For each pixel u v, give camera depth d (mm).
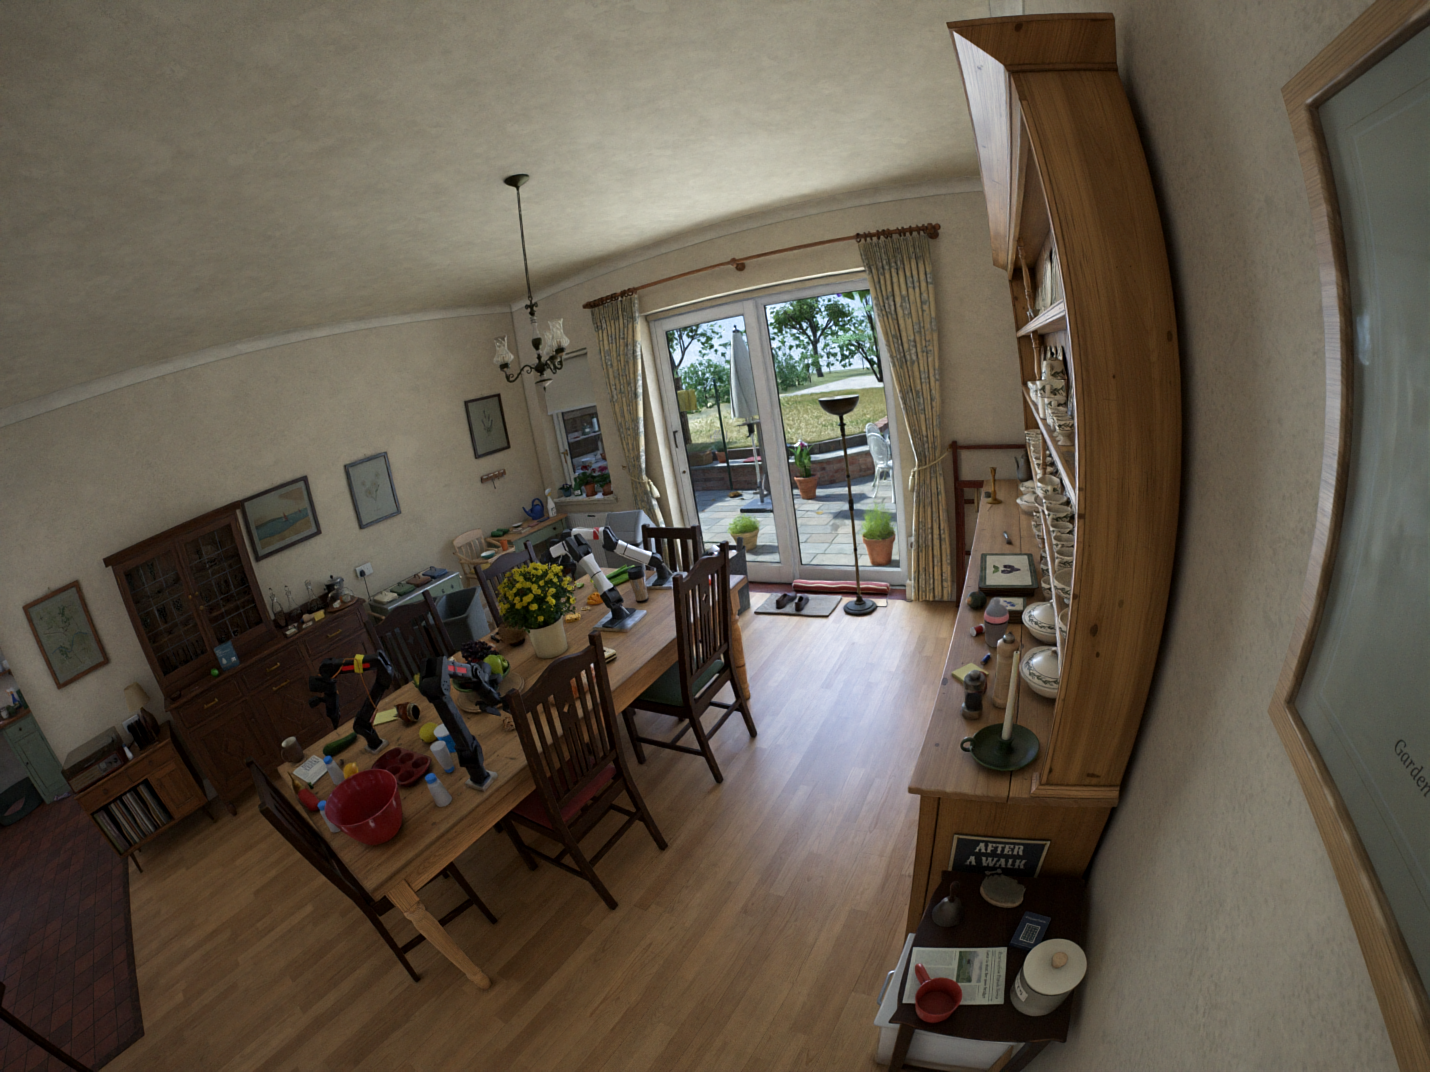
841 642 3568
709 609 2387
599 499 5025
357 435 3503
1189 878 407
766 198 3072
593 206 2662
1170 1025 278
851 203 3143
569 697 1634
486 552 4247
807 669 3321
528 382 5040
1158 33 288
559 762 1627
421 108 1109
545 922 1661
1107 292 594
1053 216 589
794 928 1577
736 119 1822
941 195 2860
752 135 2019
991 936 839
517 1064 1011
